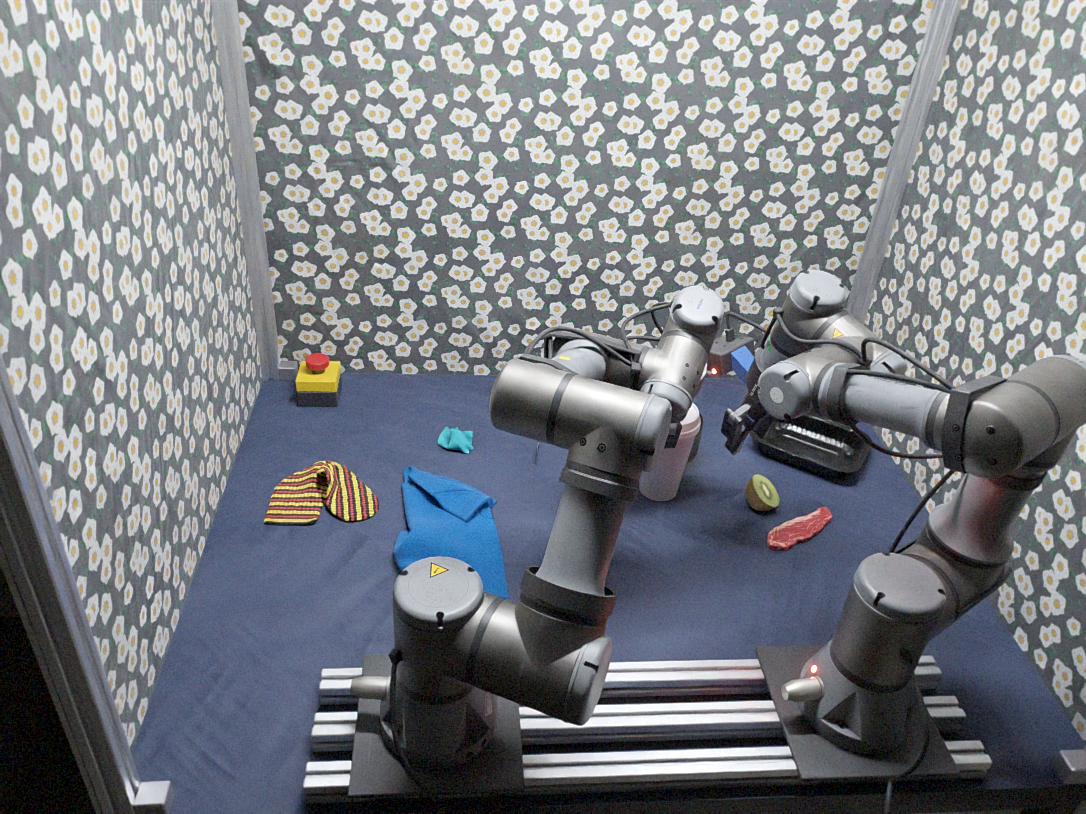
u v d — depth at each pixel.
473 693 0.908
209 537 1.232
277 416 1.486
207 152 1.214
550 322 1.589
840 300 1.018
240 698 1.014
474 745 0.920
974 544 0.926
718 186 1.469
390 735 0.920
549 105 1.371
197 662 1.052
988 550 0.925
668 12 1.309
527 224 1.479
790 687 0.971
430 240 1.481
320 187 1.415
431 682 0.868
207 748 0.958
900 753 0.969
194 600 1.133
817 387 0.918
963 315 1.297
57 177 0.759
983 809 1.023
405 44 1.304
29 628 0.722
